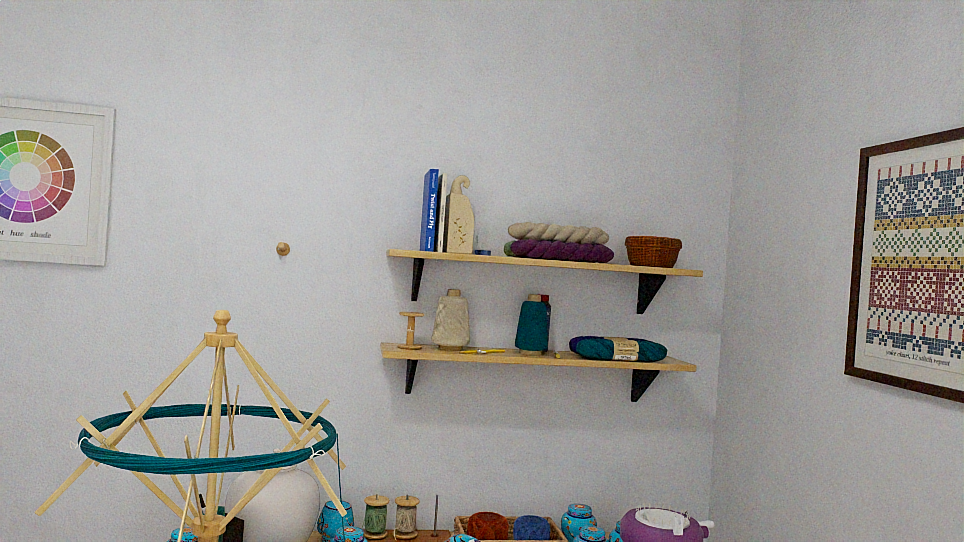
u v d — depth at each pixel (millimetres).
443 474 2236
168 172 2084
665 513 1927
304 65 2140
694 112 2346
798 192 2010
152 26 2068
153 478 2096
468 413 2245
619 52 2300
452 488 2242
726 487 2285
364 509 2198
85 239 2038
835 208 1850
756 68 2268
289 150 2139
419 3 2192
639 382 2268
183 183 2092
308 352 2160
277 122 2131
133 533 2090
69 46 2033
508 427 2267
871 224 1697
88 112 2024
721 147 2365
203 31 2092
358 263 2179
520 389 2271
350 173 2169
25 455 2038
